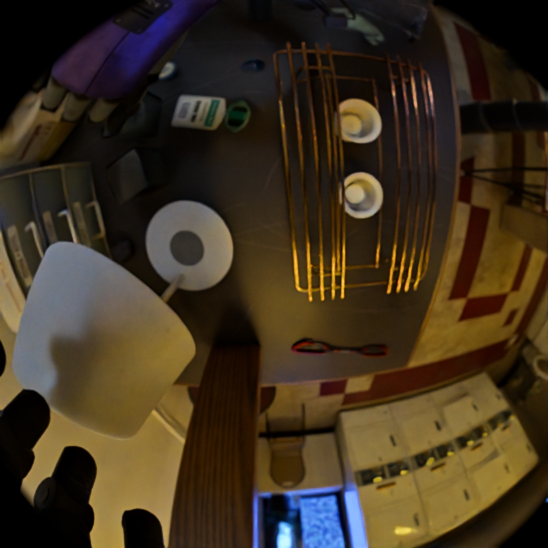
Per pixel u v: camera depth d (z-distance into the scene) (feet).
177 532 0.486
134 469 1.668
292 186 1.136
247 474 0.836
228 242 1.239
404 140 0.967
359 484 5.154
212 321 1.610
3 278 0.417
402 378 7.249
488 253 4.558
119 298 0.370
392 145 0.992
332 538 5.335
